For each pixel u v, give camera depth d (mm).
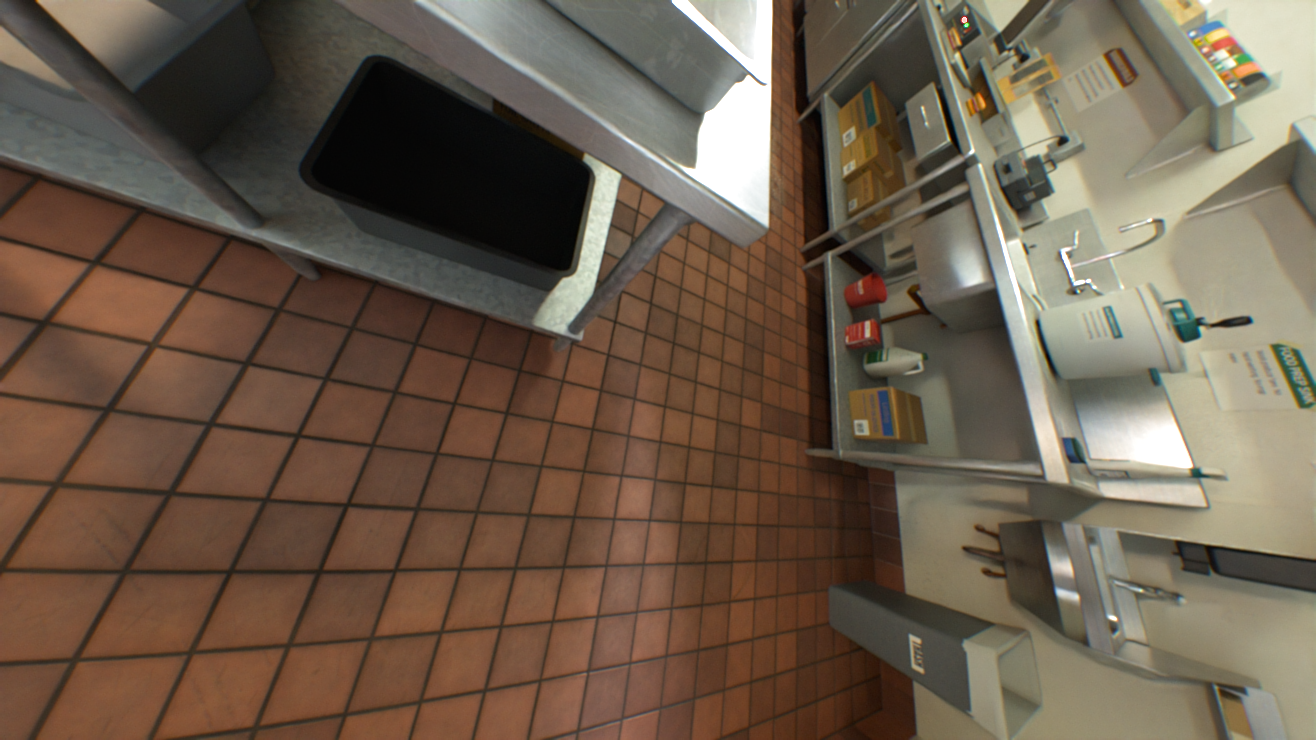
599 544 1013
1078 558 995
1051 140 1588
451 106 694
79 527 547
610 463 1091
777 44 2676
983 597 1365
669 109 277
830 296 1775
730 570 1251
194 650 582
